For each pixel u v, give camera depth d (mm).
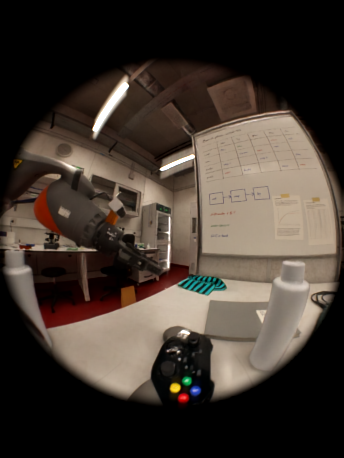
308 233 270
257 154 414
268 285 337
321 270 215
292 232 321
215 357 103
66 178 154
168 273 2931
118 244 211
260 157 406
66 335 98
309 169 246
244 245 459
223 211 535
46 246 812
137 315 221
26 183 101
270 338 68
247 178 458
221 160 545
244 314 193
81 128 1182
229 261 510
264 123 356
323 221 220
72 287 1340
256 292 305
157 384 50
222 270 526
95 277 1797
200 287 400
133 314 223
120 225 2352
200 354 92
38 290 854
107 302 1216
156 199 3333
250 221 449
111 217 230
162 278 2501
